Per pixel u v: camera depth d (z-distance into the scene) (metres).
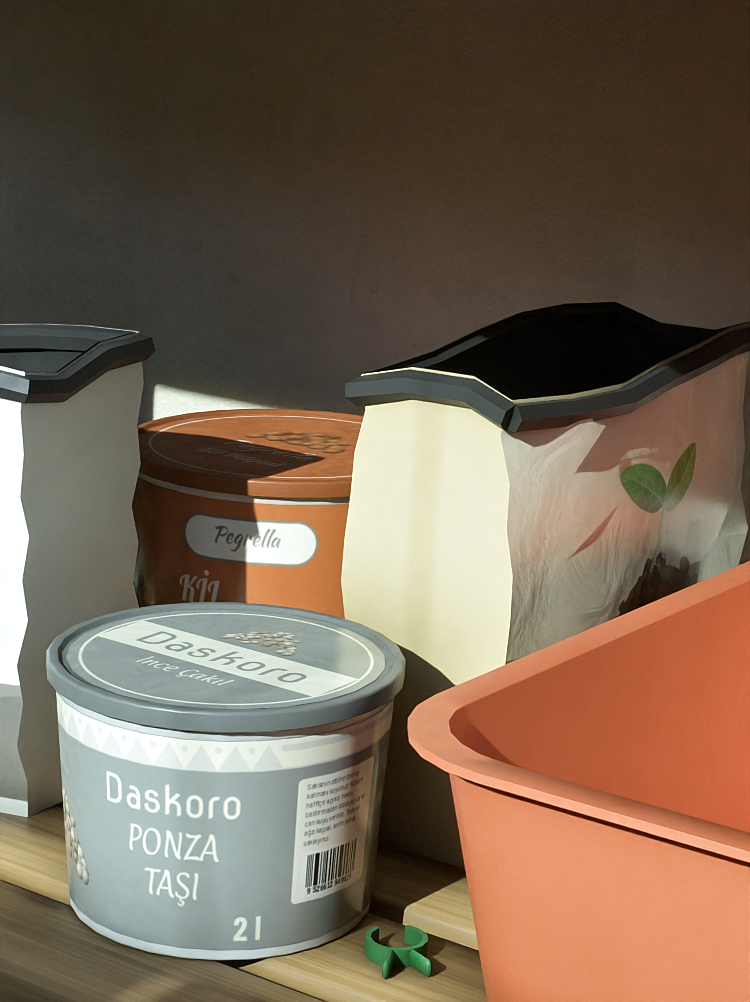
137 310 1.616
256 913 1.012
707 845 0.811
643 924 0.858
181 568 1.294
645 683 1.059
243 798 0.994
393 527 1.113
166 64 1.561
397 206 1.469
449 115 1.434
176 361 1.603
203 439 1.356
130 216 1.605
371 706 1.012
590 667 1.019
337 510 1.270
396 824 1.147
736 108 1.318
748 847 0.805
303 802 1.005
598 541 1.121
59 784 1.186
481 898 0.911
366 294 1.496
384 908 1.089
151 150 1.582
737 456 1.243
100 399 1.161
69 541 1.157
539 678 0.985
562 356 1.279
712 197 1.337
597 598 1.127
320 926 1.032
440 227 1.453
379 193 1.476
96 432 1.162
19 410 1.108
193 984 0.995
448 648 1.106
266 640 1.082
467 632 1.098
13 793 1.167
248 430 1.384
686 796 1.095
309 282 1.522
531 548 1.083
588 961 0.880
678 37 1.331
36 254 1.664
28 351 1.237
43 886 1.100
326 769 1.007
